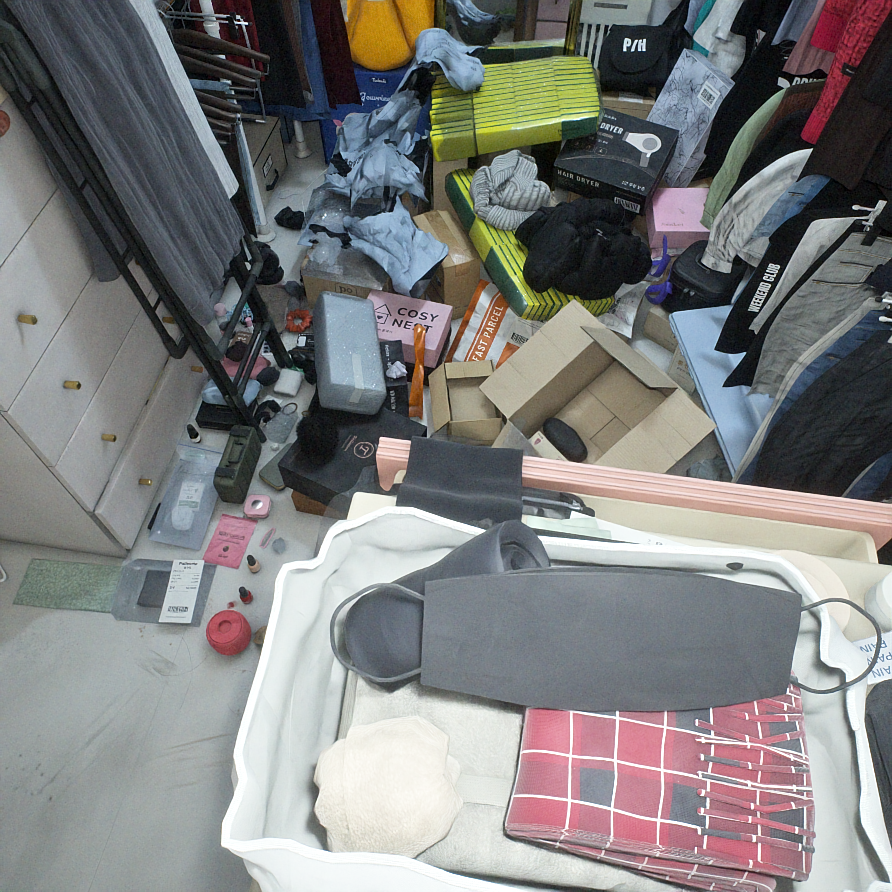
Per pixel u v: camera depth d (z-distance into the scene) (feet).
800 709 1.327
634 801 1.244
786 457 4.899
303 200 9.046
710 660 1.279
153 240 4.774
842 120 3.934
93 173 4.571
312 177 9.308
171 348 5.766
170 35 6.218
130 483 5.949
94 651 5.834
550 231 6.393
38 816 5.163
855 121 3.888
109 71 4.306
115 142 4.525
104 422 5.560
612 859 1.286
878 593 2.202
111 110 4.403
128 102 4.464
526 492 2.593
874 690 2.055
